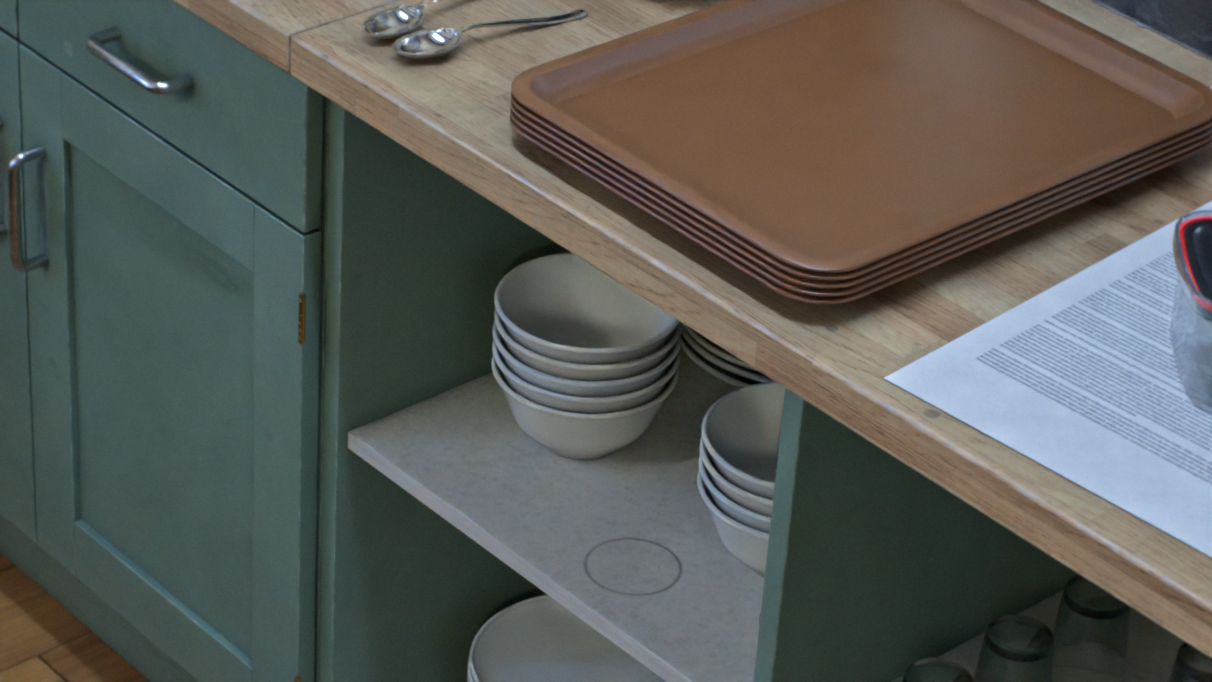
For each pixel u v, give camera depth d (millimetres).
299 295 2820
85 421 3217
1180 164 2579
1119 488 2191
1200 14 2809
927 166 2488
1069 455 2221
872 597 2576
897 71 2617
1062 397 2281
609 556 2771
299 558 2974
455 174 2559
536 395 2815
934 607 2645
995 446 2227
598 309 2912
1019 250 2451
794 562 2481
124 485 3199
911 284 2399
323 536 2971
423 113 2573
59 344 3189
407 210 2830
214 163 2863
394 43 2640
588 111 2529
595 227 2446
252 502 3020
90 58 2967
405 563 3040
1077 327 2361
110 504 3234
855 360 2308
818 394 2313
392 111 2596
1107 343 2345
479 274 2929
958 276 2413
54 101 3043
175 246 2976
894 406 2261
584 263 2905
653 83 2574
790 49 2638
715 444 2729
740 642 2682
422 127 2572
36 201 3131
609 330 2907
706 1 2769
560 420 2818
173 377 3056
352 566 2991
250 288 2901
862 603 2570
